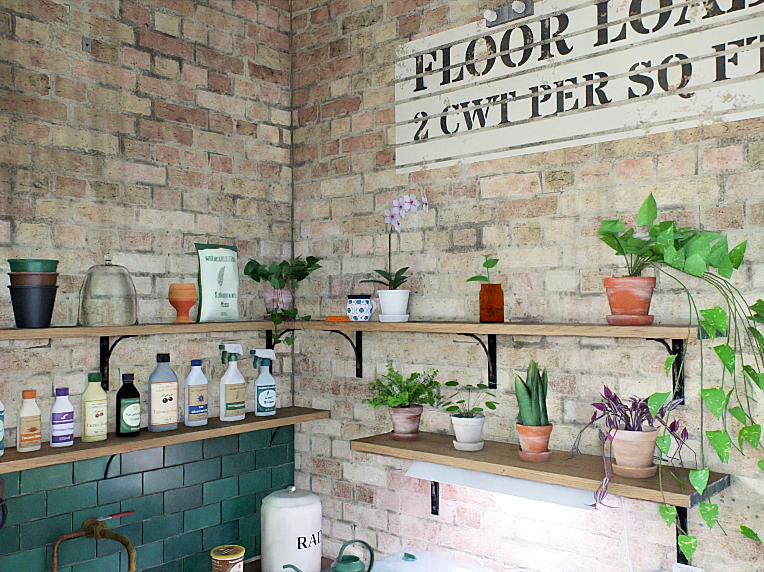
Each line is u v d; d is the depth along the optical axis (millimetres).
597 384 2117
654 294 2014
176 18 2606
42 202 2241
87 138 2352
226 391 2567
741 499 1867
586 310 2141
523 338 2277
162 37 2560
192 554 2590
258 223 2852
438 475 2213
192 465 2589
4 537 2126
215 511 2657
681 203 1971
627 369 2058
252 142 2839
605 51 2121
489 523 2349
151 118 2519
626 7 2076
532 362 2075
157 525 2484
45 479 2213
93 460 2324
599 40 2126
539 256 2244
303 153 2943
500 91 2341
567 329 1948
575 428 2162
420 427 2540
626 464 1858
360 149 2740
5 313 2153
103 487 2346
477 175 2399
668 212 1993
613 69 2097
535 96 2266
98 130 2381
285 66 2972
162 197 2541
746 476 1860
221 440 2681
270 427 2598
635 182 2054
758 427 1612
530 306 2262
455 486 2433
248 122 2824
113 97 2416
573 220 2172
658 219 2009
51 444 2134
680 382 1957
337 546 2785
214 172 2707
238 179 2784
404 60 2602
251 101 2839
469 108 2425
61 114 2291
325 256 2853
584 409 2143
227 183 2746
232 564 2492
